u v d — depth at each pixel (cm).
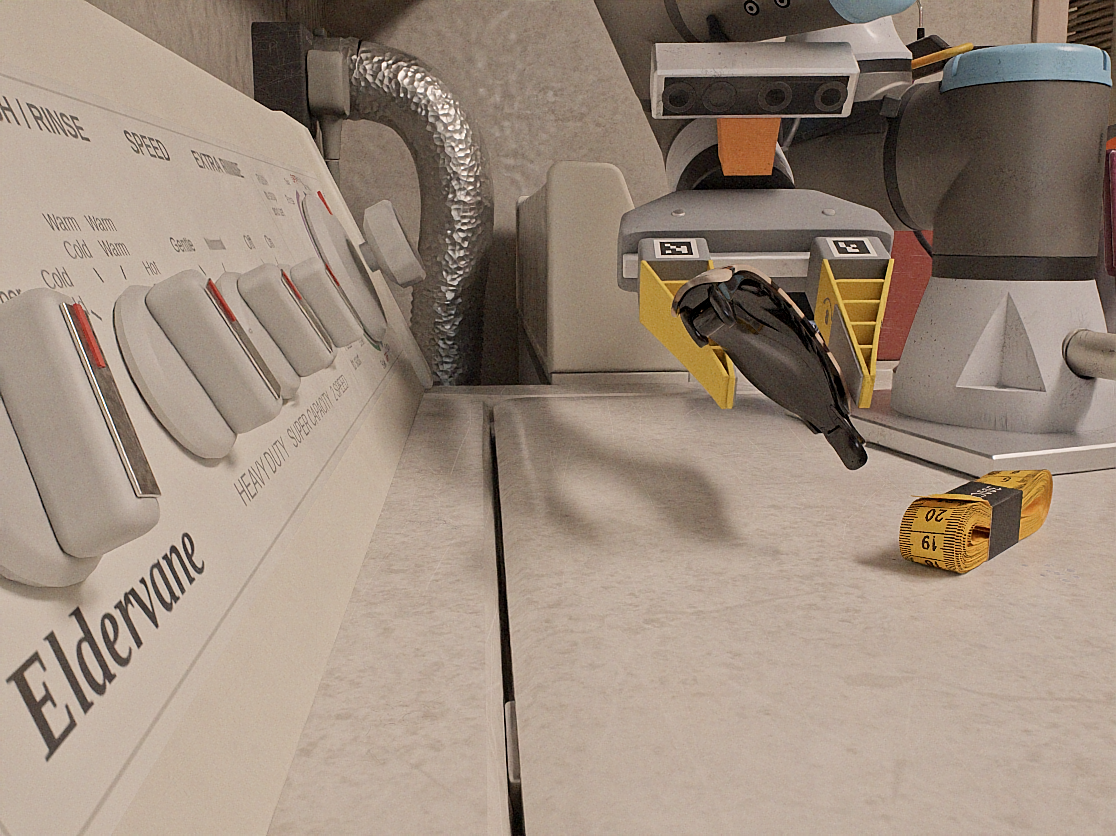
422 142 123.8
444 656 27.4
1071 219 50.4
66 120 26.3
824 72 41.0
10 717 13.4
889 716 23.5
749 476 47.1
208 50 81.9
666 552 35.9
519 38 148.9
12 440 15.3
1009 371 51.7
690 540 37.3
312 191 65.1
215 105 47.2
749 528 38.8
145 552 19.6
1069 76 48.8
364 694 25.1
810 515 40.5
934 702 24.1
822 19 43.2
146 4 66.3
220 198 39.4
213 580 22.1
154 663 17.9
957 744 22.1
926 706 23.9
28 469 15.4
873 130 56.1
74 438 15.3
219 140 44.2
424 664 26.9
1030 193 50.2
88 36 31.9
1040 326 50.6
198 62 78.9
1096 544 36.3
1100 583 32.2
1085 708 23.6
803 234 41.7
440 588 32.7
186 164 36.6
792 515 40.5
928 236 85.0
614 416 62.7
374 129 149.6
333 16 146.0
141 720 16.6
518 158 152.3
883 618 29.5
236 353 24.7
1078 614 29.6
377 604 31.3
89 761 14.7
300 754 22.1
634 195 154.9
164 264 28.9
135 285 24.7
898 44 58.4
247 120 53.9
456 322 127.7
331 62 99.6
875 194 57.2
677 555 35.5
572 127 152.1
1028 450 46.3
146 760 16.2
